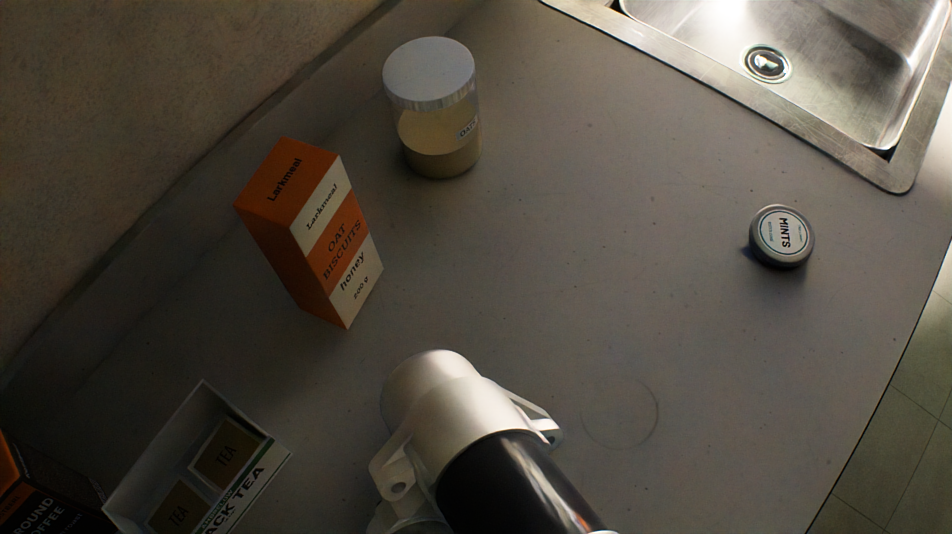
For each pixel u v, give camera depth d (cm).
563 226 68.6
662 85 76.3
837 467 55.2
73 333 59.9
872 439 142.9
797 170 69.8
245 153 67.3
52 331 57.4
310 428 60.9
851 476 139.6
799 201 68.0
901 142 70.4
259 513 57.4
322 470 59.0
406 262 68.1
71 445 61.2
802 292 63.3
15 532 45.1
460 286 66.4
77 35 46.2
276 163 52.7
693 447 57.5
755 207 68.0
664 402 59.6
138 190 60.6
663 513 55.1
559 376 61.5
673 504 55.4
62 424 62.3
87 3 45.3
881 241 65.1
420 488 50.9
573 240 67.8
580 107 75.6
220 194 67.5
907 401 145.9
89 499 52.9
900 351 59.5
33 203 50.9
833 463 55.4
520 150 73.4
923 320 154.9
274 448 56.4
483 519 43.7
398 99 62.5
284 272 59.1
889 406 145.9
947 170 68.6
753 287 64.0
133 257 62.0
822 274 64.0
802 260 63.2
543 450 48.9
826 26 101.4
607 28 80.8
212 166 64.5
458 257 67.9
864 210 66.9
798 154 70.7
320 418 61.2
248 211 50.9
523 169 72.2
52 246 55.0
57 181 52.1
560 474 46.6
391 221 70.4
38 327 57.7
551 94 76.7
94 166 54.8
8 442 44.1
